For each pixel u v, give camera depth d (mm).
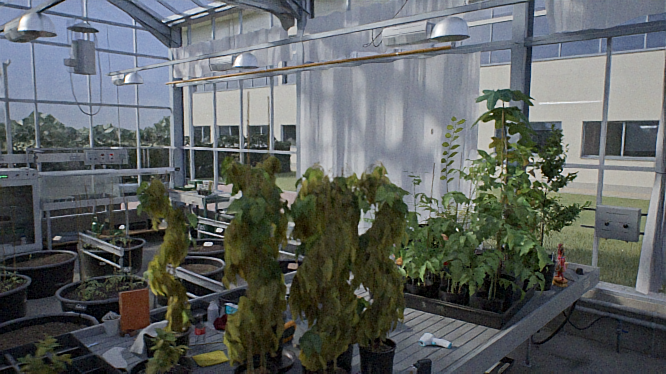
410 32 3876
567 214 3267
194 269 5474
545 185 3155
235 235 1609
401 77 5329
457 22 3613
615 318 4099
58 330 3738
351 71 5931
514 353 4101
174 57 8672
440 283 3222
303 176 1806
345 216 1813
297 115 6667
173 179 9078
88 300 4387
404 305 1945
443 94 5003
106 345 2454
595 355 4078
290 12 6439
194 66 8305
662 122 3722
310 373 1718
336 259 1635
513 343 2626
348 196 1745
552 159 3214
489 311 2705
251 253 1720
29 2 7212
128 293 2612
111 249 5281
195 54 8226
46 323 3857
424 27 3788
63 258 5668
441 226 2794
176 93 8982
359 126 5872
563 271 3491
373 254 1825
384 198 1825
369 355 1900
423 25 3799
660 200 3789
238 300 3125
